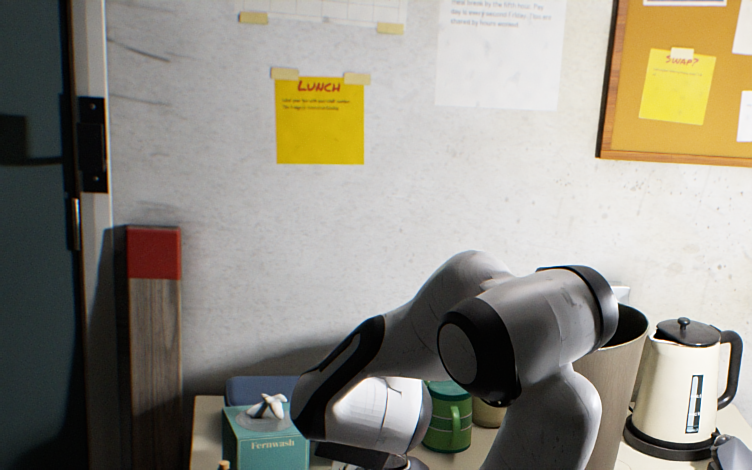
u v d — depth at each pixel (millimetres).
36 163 2330
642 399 2542
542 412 1536
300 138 2398
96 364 2494
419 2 2336
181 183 2392
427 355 1660
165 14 2264
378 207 2481
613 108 2470
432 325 1622
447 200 2501
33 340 2466
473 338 1479
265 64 2331
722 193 2602
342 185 2450
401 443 1867
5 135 2300
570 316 1535
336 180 2444
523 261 2583
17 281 2413
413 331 1656
